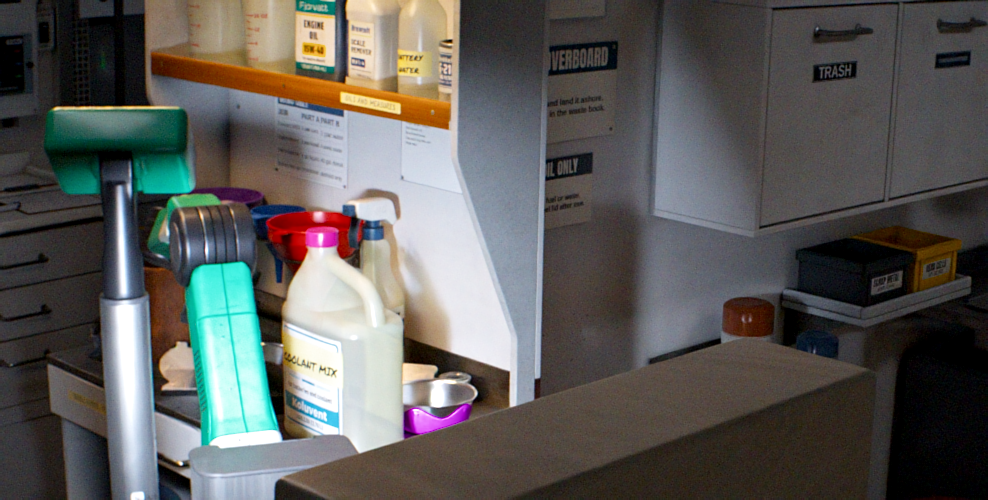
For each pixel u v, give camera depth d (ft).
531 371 7.925
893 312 10.565
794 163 9.185
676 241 9.729
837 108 9.394
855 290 10.422
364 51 7.694
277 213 8.778
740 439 3.212
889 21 9.616
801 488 3.424
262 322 9.115
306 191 8.766
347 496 2.711
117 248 5.518
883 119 9.796
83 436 8.767
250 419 6.480
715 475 3.173
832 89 9.314
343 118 8.450
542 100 7.570
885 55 9.662
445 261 8.185
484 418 3.121
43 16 14.176
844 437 3.512
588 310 9.251
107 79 34.336
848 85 9.430
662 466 3.035
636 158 9.281
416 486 2.773
